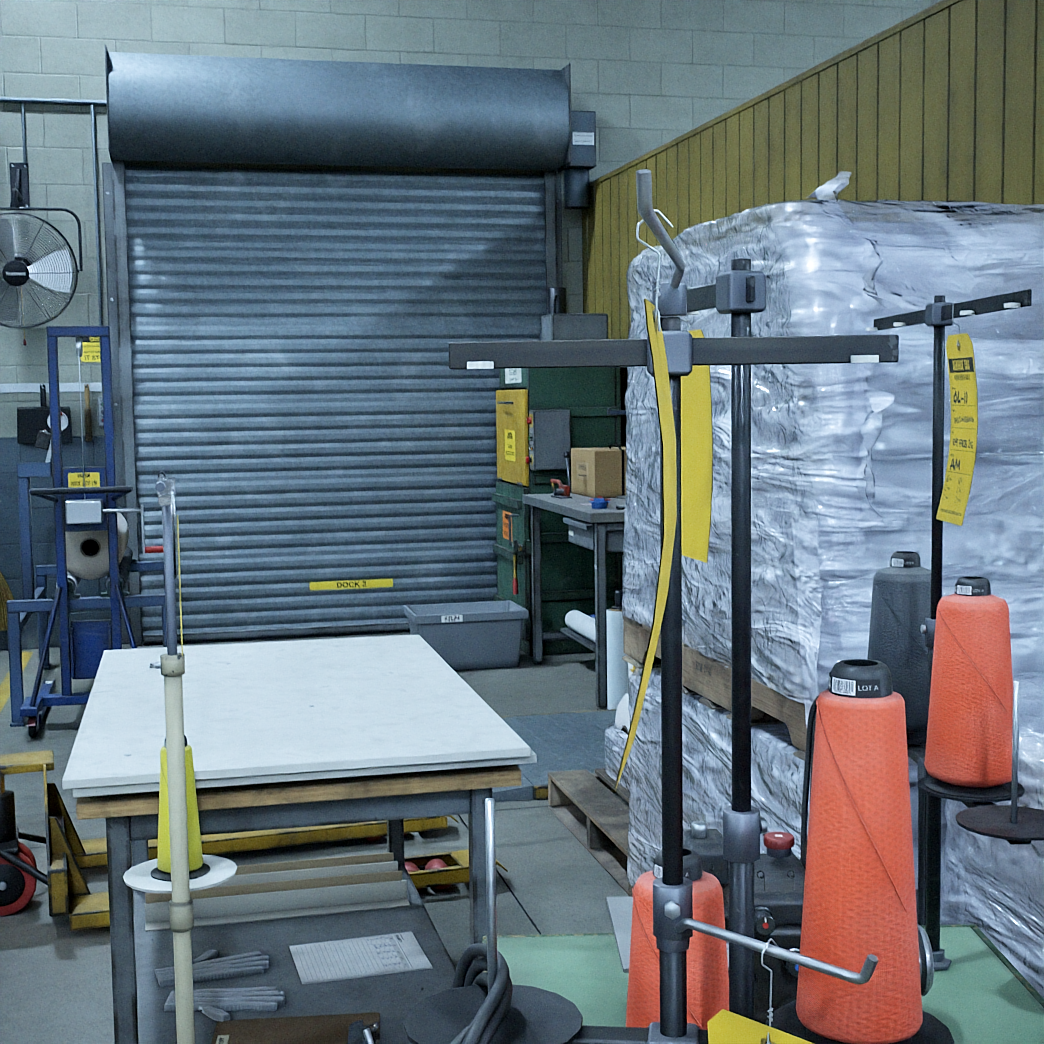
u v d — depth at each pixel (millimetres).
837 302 2931
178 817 2219
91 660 6475
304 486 8689
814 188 5778
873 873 835
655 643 666
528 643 8017
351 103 8217
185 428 8512
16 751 5998
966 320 3024
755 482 3070
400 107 8282
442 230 8803
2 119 8196
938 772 1536
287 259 8595
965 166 4683
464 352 864
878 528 2710
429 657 3524
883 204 5227
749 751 950
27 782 5509
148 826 2581
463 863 4251
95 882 4357
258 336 8579
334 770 2551
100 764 2534
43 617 7820
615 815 4539
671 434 650
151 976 3133
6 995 3538
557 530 8007
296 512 8690
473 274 8860
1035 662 2783
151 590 8525
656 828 3797
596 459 7345
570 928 3930
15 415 8341
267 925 3426
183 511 8542
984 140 4570
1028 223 4352
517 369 8135
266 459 8640
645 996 1067
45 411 8303
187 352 8495
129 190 8364
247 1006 2950
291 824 2641
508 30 8820
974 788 1531
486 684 7248
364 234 8695
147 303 8433
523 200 8908
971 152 4646
